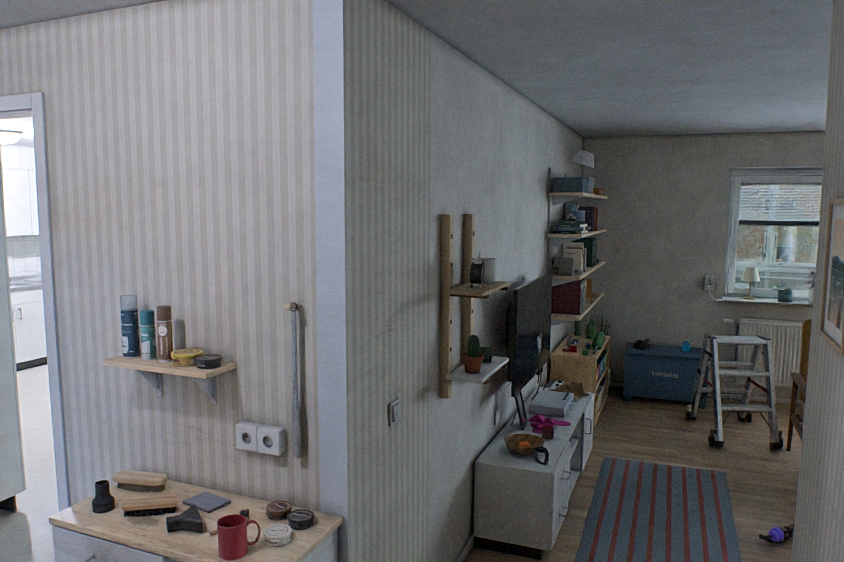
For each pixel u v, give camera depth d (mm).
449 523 2990
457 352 2976
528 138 4088
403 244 2344
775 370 5662
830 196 1920
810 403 2054
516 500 3202
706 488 3997
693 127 5320
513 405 4056
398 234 2299
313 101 1926
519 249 4001
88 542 1950
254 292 2082
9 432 3592
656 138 5915
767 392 4735
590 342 5499
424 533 2690
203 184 2113
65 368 2457
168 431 2290
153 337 2168
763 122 4957
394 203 2255
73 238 2366
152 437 2323
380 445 2243
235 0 1991
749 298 5799
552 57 2892
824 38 2495
